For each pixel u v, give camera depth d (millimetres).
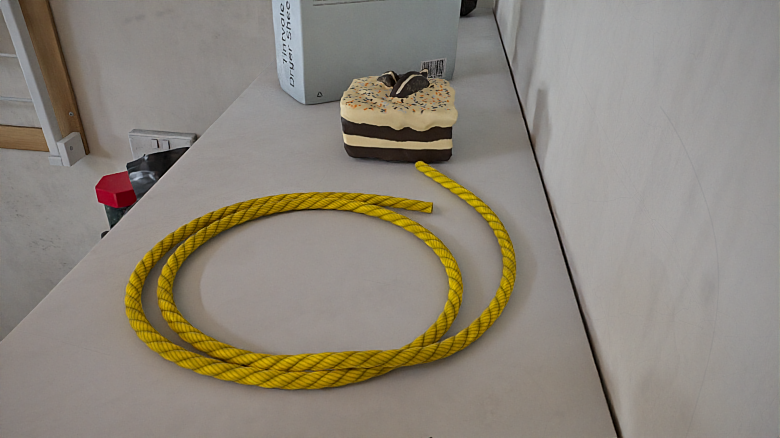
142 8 939
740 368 142
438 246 305
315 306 270
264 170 389
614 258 239
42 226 1186
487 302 278
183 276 286
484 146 437
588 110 297
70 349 242
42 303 266
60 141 1015
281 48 503
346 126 391
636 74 231
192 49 966
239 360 231
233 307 268
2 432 207
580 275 287
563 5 380
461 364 242
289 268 295
